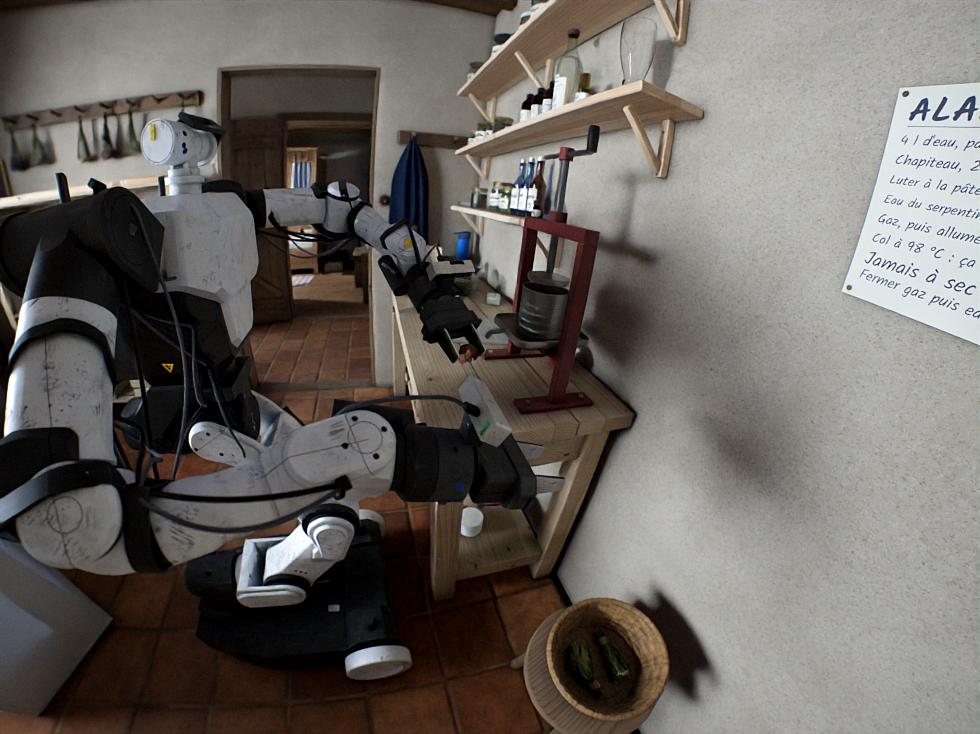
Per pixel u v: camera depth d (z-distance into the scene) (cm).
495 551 110.2
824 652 32.1
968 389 20.6
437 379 87.9
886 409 29.8
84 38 84.4
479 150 152.0
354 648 76.5
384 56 143.5
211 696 62.6
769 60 37.1
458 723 71.3
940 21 15.8
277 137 245.8
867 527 30.7
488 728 70.2
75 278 19.2
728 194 52.0
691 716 53.5
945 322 22.6
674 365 70.1
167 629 75.0
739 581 50.4
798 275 41.8
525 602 110.4
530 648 61.2
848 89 27.8
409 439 35.1
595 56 80.0
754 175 46.1
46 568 61.2
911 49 19.4
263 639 71.9
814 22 28.5
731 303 55.0
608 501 93.7
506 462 39.6
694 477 64.2
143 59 101.8
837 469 36.1
